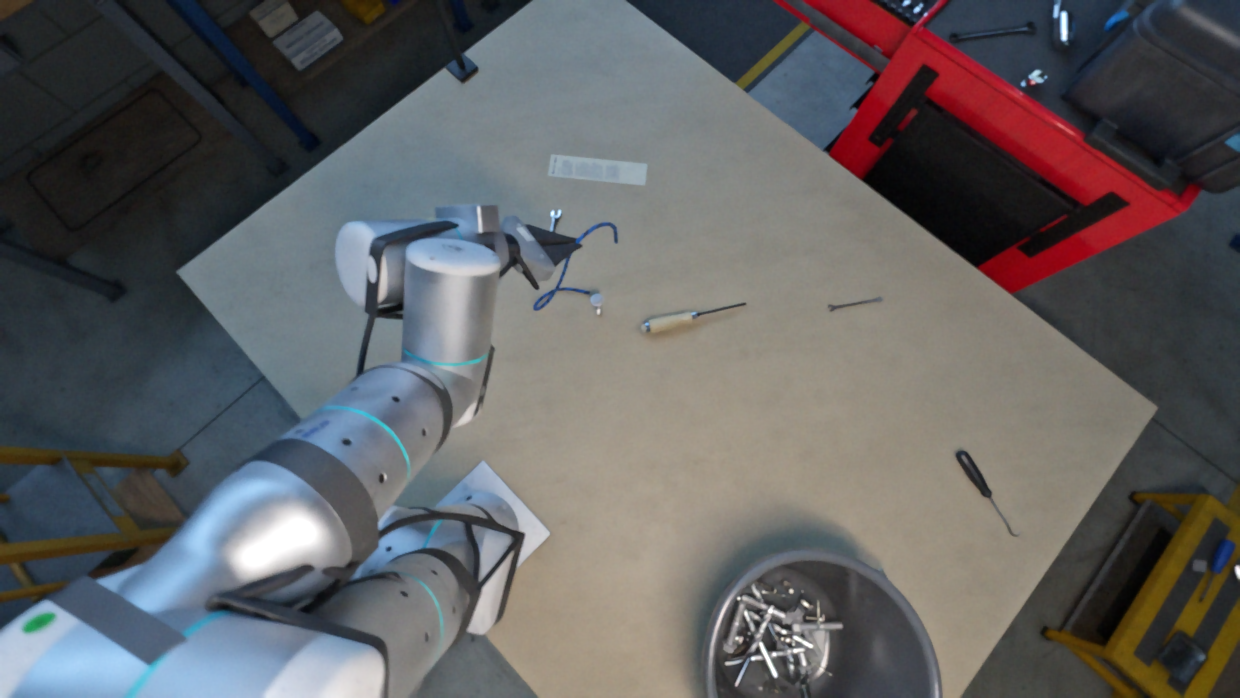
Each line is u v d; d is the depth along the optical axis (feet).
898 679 2.647
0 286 6.440
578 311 3.787
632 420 3.570
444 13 3.834
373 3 6.761
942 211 4.090
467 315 1.816
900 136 3.877
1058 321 6.357
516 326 3.754
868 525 3.386
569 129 4.219
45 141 6.328
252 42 6.597
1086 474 3.479
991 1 3.446
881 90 3.837
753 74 7.347
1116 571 5.306
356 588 1.366
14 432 5.947
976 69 3.268
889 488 3.450
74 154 6.134
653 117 4.254
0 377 6.123
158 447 5.905
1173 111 2.836
